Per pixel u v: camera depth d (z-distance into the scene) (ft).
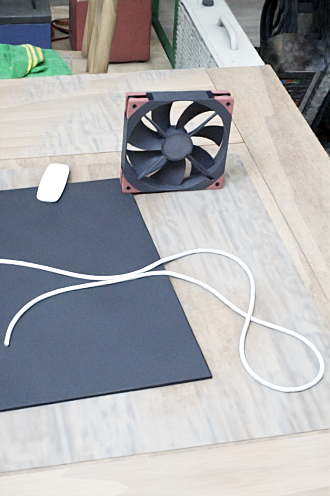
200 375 3.601
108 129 4.885
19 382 3.527
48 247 4.148
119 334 3.751
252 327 3.843
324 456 3.307
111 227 4.281
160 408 3.485
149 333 3.764
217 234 4.306
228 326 3.841
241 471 3.239
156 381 3.566
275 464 3.269
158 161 4.424
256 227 4.361
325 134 9.008
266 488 3.189
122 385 3.542
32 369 3.582
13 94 5.110
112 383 3.547
